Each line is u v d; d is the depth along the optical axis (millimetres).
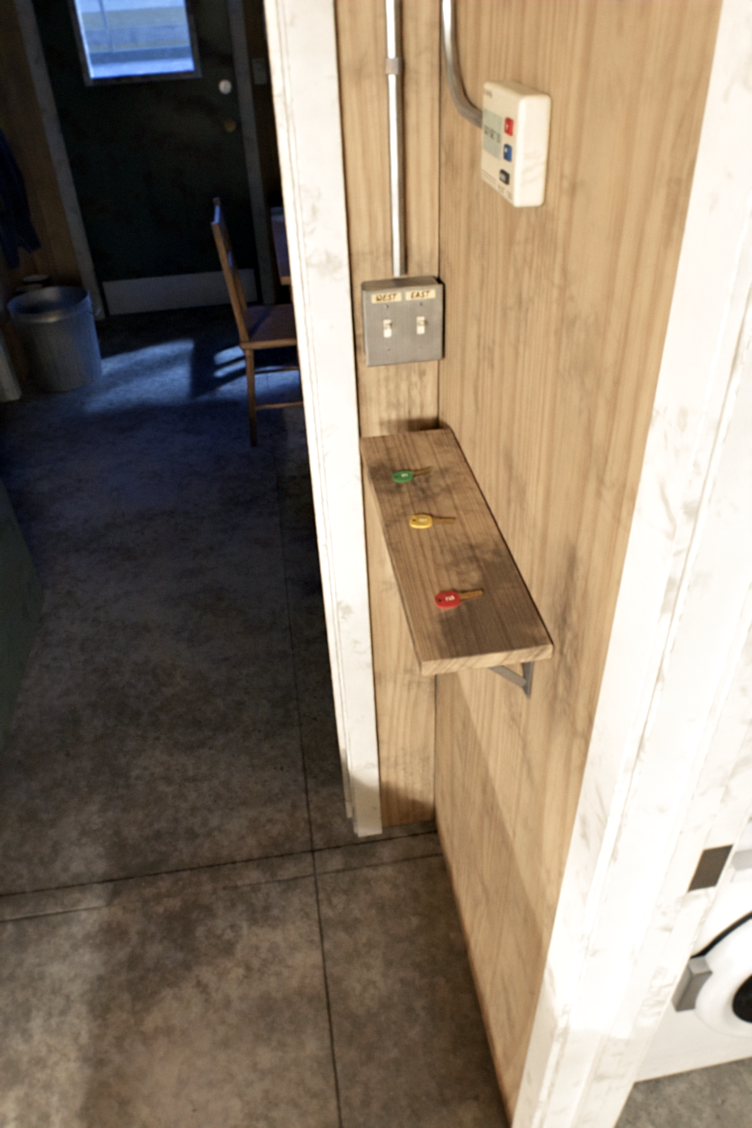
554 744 831
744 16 347
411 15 915
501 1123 1374
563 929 830
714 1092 1396
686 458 456
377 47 930
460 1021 1515
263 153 4214
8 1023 1533
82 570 2695
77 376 3821
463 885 1557
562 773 815
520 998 1148
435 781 1781
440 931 1660
